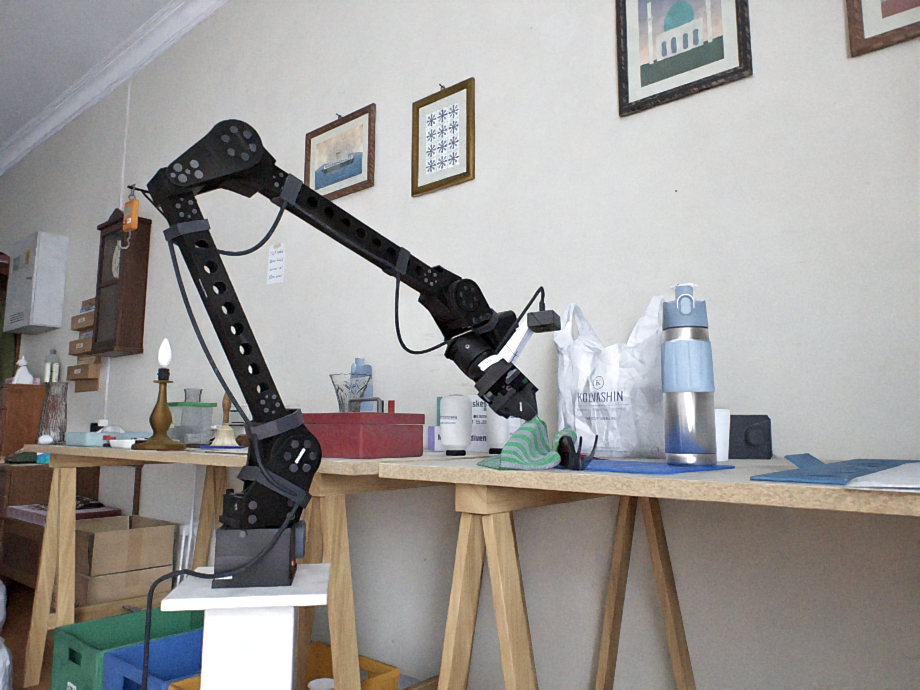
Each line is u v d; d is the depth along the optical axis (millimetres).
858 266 1270
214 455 1416
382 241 970
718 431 1188
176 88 3275
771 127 1402
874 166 1270
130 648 1747
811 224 1331
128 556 2505
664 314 1024
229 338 821
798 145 1363
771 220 1382
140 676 1566
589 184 1678
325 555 1224
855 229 1280
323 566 902
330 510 1241
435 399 1941
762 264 1385
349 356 2212
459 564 1019
